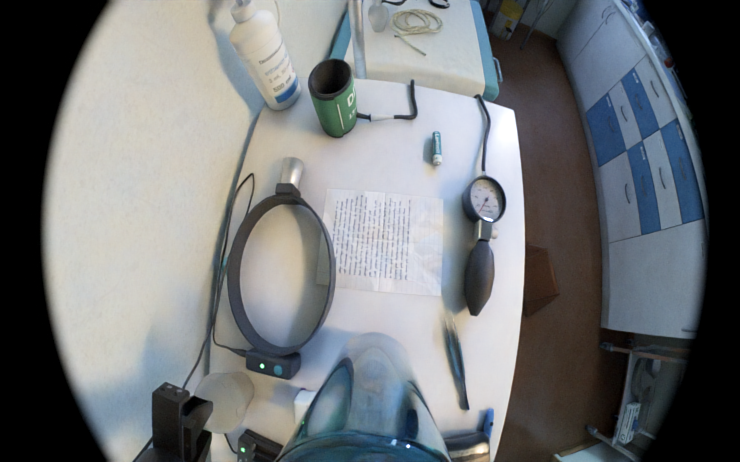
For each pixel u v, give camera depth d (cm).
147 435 14.3
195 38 18.6
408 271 28.8
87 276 10.3
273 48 23.8
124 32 9.3
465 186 30.9
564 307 107.8
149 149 16.9
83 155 9.0
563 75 145.3
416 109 32.8
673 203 53.5
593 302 106.8
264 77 26.7
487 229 26.6
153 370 17.9
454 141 32.4
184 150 22.5
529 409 96.6
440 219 30.0
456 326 27.3
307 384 26.1
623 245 90.2
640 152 75.5
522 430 94.0
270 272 29.1
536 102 137.0
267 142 33.2
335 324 27.7
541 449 89.4
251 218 28.4
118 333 13.5
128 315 15.2
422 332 27.3
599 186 118.4
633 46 63.9
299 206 30.9
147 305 18.1
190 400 15.1
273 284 28.8
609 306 95.3
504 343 26.5
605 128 104.6
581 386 96.0
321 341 27.3
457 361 26.3
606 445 74.4
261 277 29.0
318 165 32.0
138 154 15.5
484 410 24.7
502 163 31.6
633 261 80.8
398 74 61.4
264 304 28.3
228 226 30.3
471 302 25.2
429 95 34.2
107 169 11.9
